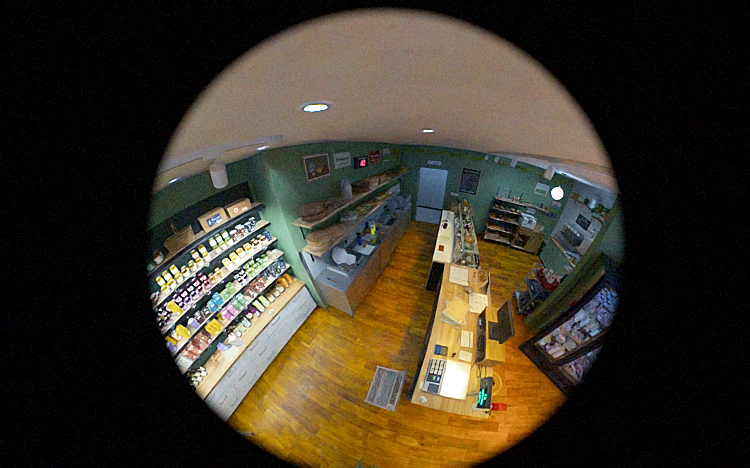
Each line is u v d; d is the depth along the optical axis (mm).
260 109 226
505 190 3765
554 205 3157
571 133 194
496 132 562
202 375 758
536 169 2970
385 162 3631
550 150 512
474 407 802
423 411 1311
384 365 1900
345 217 2296
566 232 2702
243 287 1375
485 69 118
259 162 1173
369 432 1095
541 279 1938
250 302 1473
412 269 3625
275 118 331
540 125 256
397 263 3811
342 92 253
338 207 1913
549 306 1700
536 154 865
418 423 1179
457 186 4399
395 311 2708
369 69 162
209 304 1025
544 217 3521
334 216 2377
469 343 1346
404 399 1472
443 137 1300
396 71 170
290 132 618
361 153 2576
